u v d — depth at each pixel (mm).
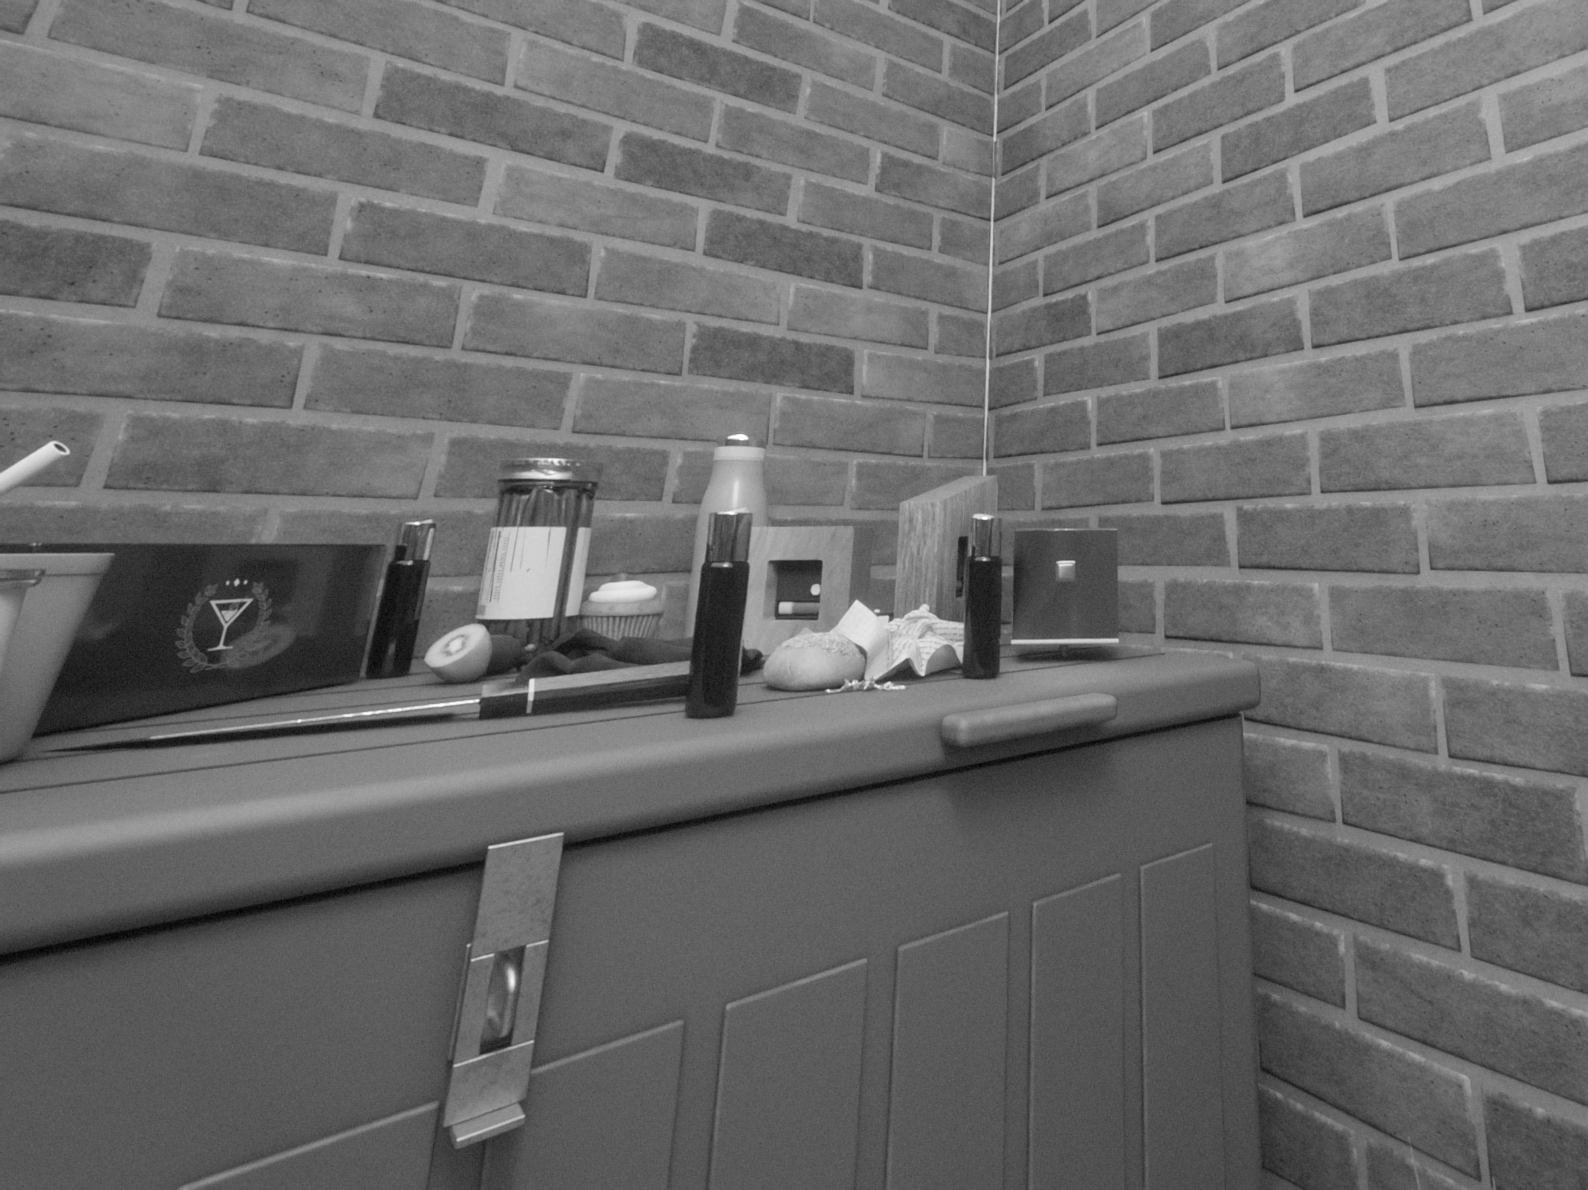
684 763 492
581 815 456
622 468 1021
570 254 1029
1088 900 658
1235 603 977
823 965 530
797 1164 496
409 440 897
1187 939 712
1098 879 672
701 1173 469
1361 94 986
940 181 1405
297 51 900
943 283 1369
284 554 664
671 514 1046
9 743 449
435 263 940
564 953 449
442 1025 414
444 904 423
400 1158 393
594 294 1039
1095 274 1247
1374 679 849
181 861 363
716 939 496
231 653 624
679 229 1119
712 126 1177
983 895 607
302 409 849
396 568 766
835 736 551
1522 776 744
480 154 991
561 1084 435
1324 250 981
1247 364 1031
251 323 835
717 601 576
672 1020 474
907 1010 554
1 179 749
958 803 609
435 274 941
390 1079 399
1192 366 1086
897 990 553
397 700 637
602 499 1002
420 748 481
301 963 388
